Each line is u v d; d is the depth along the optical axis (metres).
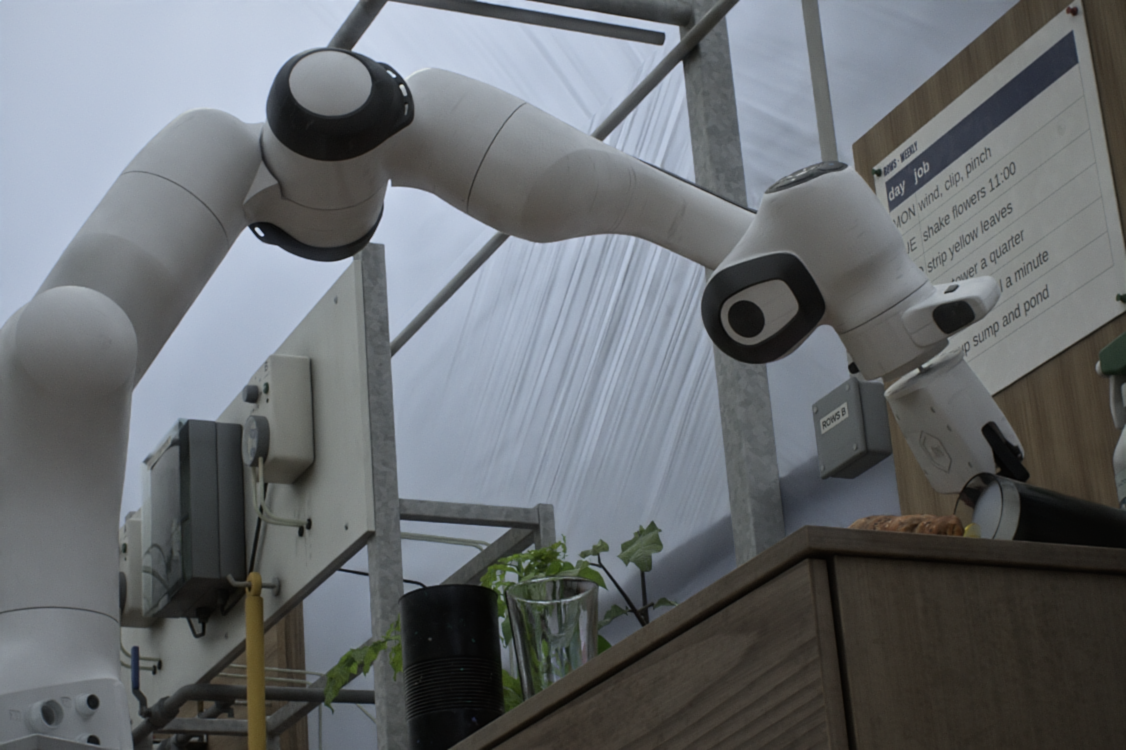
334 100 2.011
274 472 3.472
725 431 3.152
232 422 3.816
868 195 2.017
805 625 1.707
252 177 2.067
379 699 3.176
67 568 1.856
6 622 1.837
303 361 3.495
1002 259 2.576
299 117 2.010
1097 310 2.422
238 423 3.787
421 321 4.110
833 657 1.692
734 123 3.293
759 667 1.759
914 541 1.746
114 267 1.977
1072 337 2.455
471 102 2.093
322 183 2.054
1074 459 2.438
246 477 3.727
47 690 1.790
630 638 1.938
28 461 1.865
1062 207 2.489
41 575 1.848
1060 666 1.768
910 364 2.022
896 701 1.697
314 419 3.468
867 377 2.041
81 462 1.874
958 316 1.995
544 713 2.083
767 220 2.029
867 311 2.009
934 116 2.723
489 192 2.084
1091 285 2.434
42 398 1.850
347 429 3.341
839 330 2.037
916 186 2.739
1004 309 2.565
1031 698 1.746
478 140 2.079
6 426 1.868
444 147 2.087
